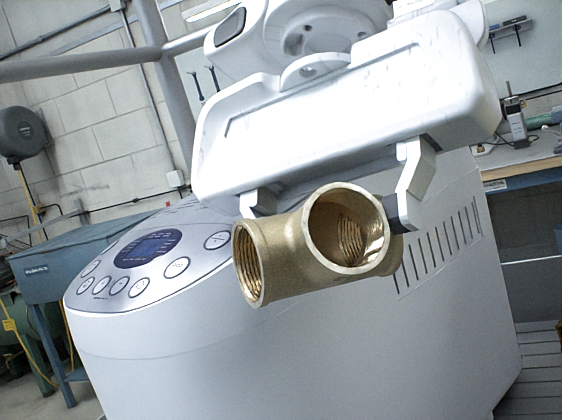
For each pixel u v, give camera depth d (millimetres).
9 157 3995
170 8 3556
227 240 440
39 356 4121
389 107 357
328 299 462
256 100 422
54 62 732
